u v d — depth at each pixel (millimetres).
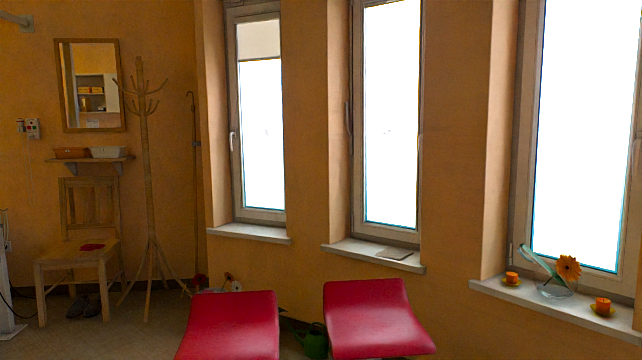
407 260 2161
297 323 2651
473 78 1802
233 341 1553
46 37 3012
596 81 1628
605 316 1537
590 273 1693
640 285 1409
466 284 1935
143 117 2851
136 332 2684
